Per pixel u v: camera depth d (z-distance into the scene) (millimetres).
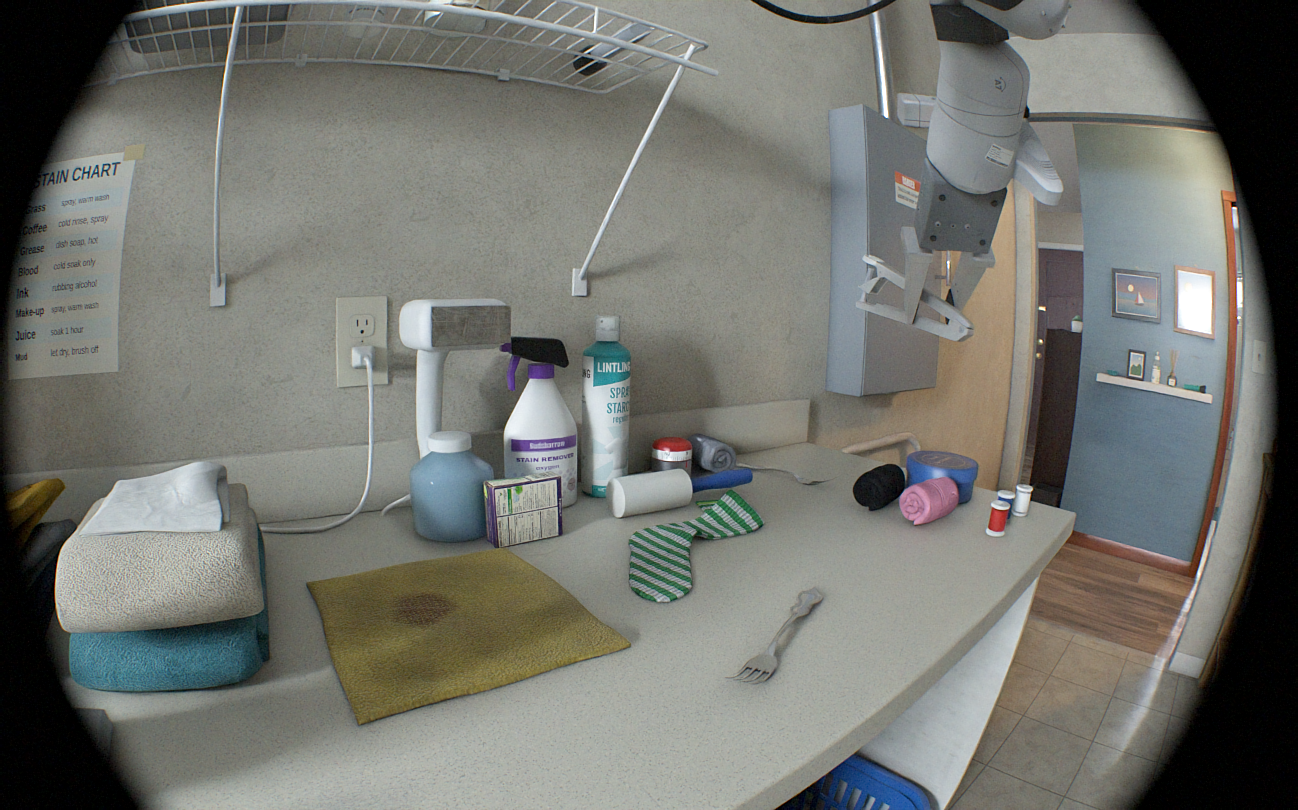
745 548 665
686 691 396
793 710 367
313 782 252
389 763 288
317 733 299
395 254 706
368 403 716
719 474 839
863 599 530
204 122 509
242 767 242
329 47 584
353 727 315
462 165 734
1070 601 2016
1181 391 1954
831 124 1138
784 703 377
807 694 386
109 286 471
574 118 815
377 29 532
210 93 502
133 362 511
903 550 643
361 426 715
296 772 256
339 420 696
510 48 734
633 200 899
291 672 358
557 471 766
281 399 645
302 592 485
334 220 649
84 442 471
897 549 647
